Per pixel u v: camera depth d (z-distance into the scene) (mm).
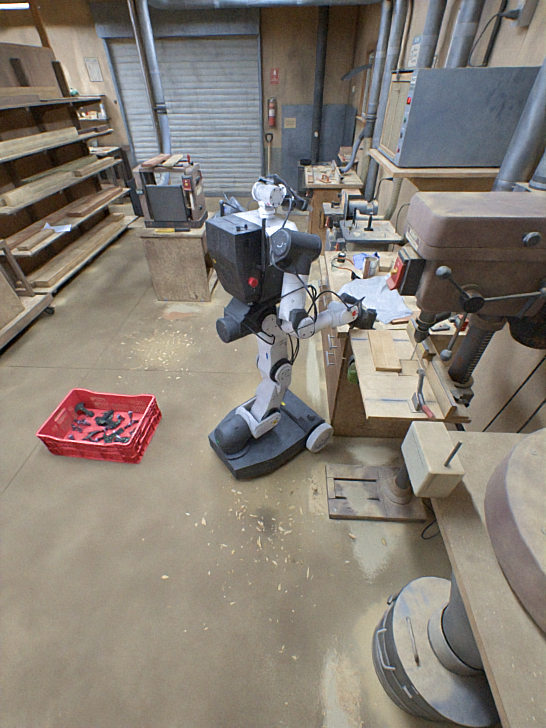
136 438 1940
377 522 1705
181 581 1516
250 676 1272
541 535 435
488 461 648
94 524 1716
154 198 2867
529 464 514
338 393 1848
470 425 1567
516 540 458
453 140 1252
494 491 536
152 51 2921
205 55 5147
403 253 895
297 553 1599
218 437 1750
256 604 1446
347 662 1298
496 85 1140
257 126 5699
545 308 885
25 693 1244
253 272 1177
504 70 1113
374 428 2042
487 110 1187
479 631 450
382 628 1211
